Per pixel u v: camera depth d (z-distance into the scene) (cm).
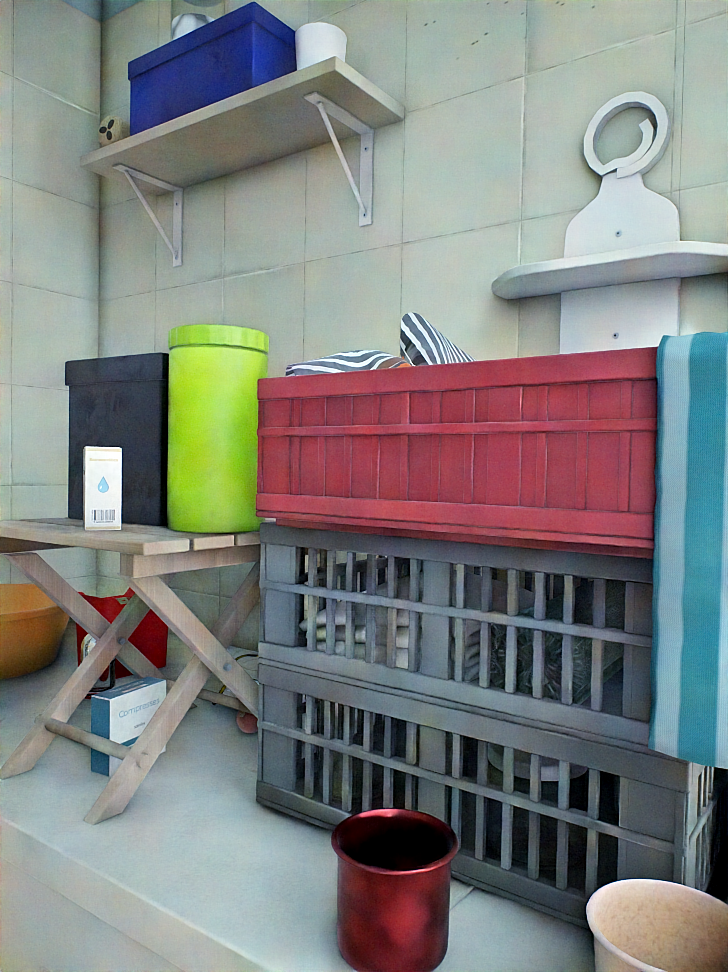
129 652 93.0
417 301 113.1
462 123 108.2
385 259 116.5
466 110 107.8
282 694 70.3
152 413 81.3
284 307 129.0
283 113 112.7
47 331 151.2
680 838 49.2
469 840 64.5
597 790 52.7
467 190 107.9
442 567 59.9
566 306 98.1
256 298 132.9
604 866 60.6
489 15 105.4
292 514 64.7
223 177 137.5
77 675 85.6
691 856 51.3
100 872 60.9
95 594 162.3
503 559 56.5
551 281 93.6
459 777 59.3
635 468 47.1
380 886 48.0
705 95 89.0
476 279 107.2
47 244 150.6
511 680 56.4
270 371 131.2
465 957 51.1
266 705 71.5
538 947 52.3
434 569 60.3
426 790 61.0
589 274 89.9
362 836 55.0
